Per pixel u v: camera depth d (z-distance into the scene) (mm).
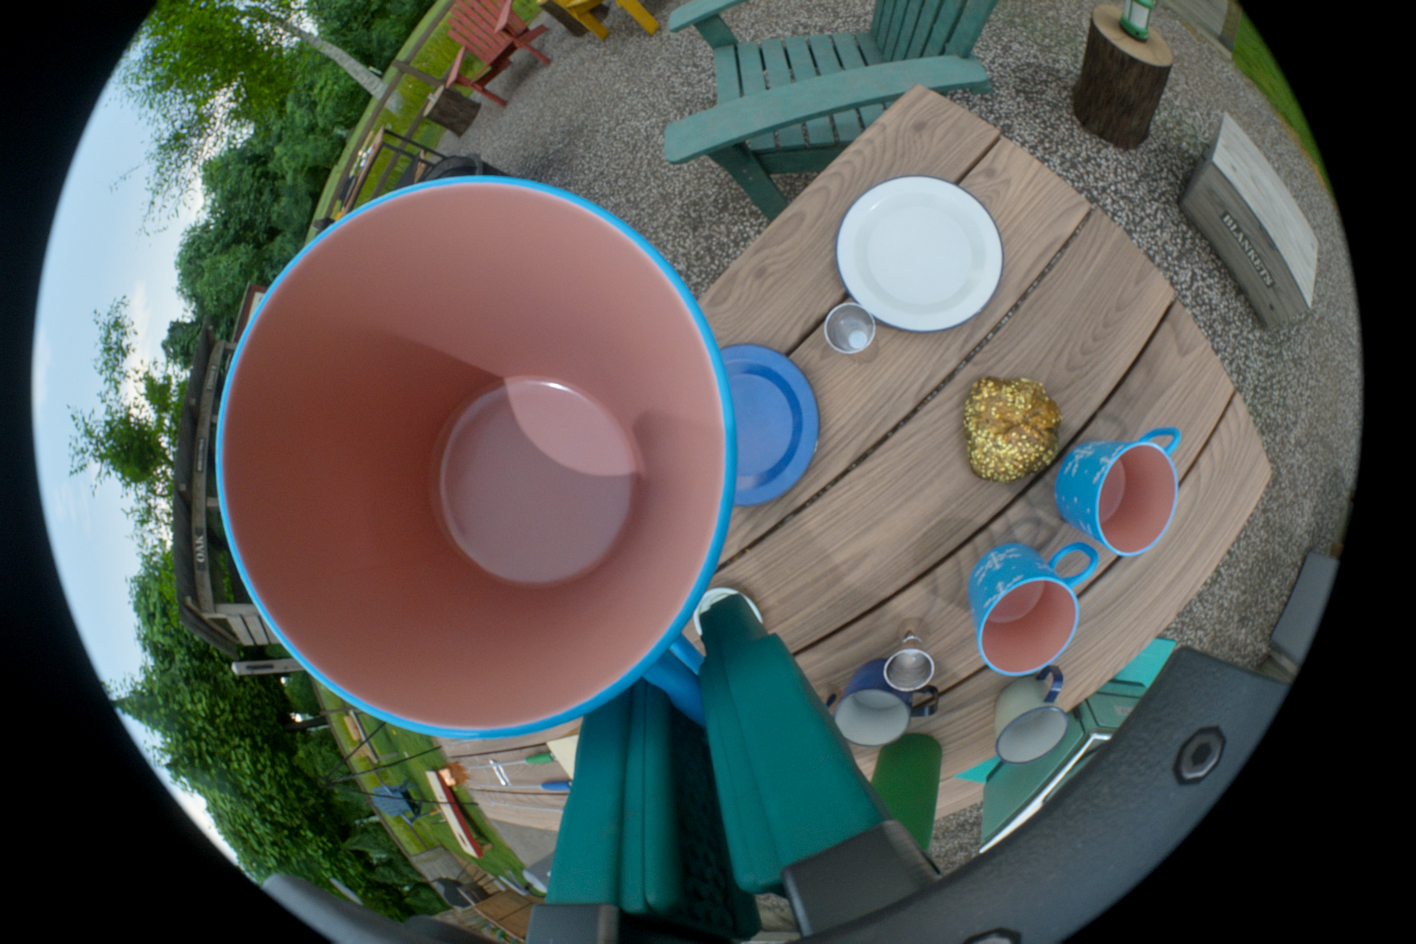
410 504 121
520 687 53
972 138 384
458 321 108
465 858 2728
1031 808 180
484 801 814
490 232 76
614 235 68
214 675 7488
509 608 109
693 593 53
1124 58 392
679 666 66
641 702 59
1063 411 320
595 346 119
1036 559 271
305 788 7437
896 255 431
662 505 101
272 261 24082
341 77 14970
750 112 774
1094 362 303
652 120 1726
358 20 14240
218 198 18117
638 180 1708
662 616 54
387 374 98
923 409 404
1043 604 281
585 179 1909
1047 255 337
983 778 373
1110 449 225
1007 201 363
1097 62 507
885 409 426
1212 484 187
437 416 142
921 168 421
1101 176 750
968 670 327
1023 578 240
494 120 2750
